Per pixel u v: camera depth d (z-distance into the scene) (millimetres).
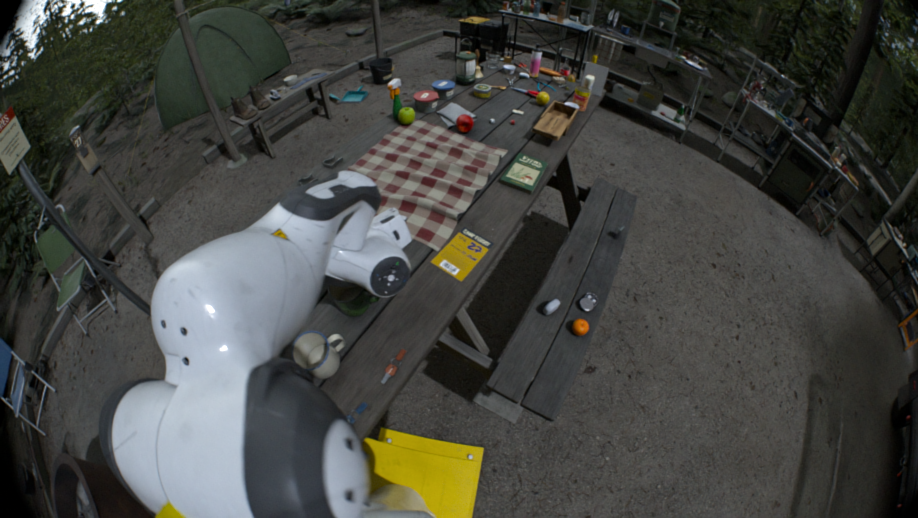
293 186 991
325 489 108
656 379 1335
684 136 2875
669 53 2351
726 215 2117
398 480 611
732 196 2295
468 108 1325
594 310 1091
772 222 2132
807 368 1244
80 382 897
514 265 1735
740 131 2376
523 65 1701
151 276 1538
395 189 983
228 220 1876
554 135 1110
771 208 2273
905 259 1044
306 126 2609
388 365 652
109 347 1145
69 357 959
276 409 124
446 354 1418
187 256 151
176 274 135
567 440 1180
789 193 2193
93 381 954
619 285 1674
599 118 2856
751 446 1027
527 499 1024
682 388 1294
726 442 1076
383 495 506
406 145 1132
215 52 2769
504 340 1469
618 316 1556
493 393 1311
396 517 311
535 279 1684
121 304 1361
